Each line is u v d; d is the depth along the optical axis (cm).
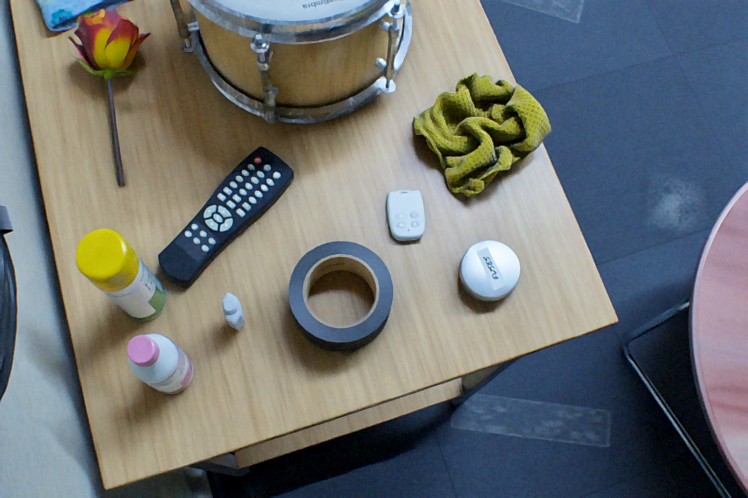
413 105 92.4
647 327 157.3
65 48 92.2
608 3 208.9
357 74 85.9
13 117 89.4
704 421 172.2
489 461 166.7
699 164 194.0
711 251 140.6
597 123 196.0
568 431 169.8
